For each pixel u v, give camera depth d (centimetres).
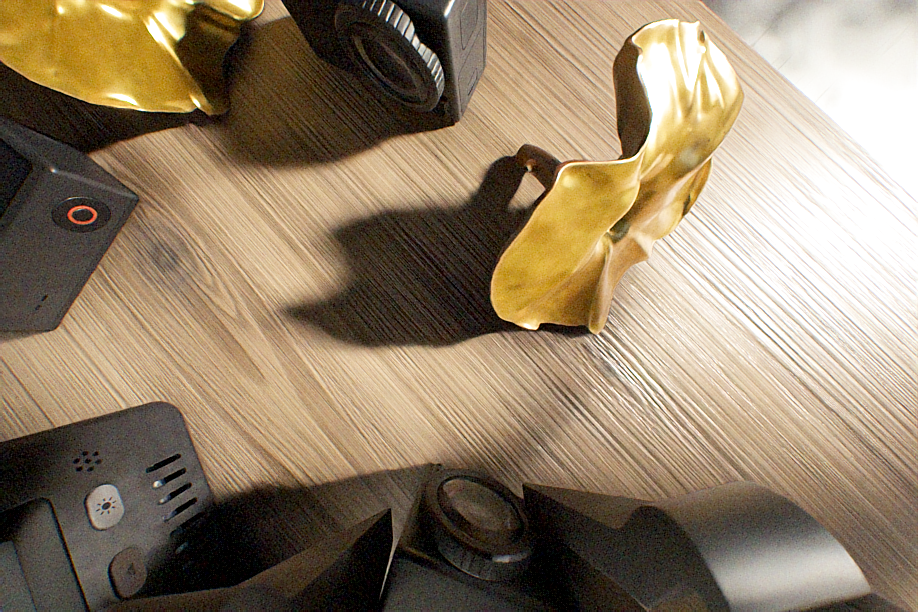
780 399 10.9
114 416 10.2
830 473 10.7
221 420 12.3
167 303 12.7
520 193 11.8
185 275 12.6
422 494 9.0
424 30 8.3
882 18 23.7
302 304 12.3
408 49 8.2
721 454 11.0
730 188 11.3
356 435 11.9
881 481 10.6
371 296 12.1
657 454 11.2
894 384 10.7
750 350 11.1
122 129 13.1
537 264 7.6
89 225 11.8
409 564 7.3
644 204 8.8
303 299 12.3
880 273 10.8
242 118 12.7
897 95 23.5
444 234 12.0
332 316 12.2
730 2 24.6
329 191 12.3
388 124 12.3
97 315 12.9
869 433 10.7
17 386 13.0
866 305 10.8
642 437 11.2
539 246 7.2
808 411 10.9
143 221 12.9
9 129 10.5
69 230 11.4
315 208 12.4
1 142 10.3
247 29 12.8
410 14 8.0
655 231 10.7
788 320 11.0
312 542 11.9
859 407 10.7
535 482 11.4
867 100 23.6
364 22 8.2
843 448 10.7
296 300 12.3
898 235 10.8
